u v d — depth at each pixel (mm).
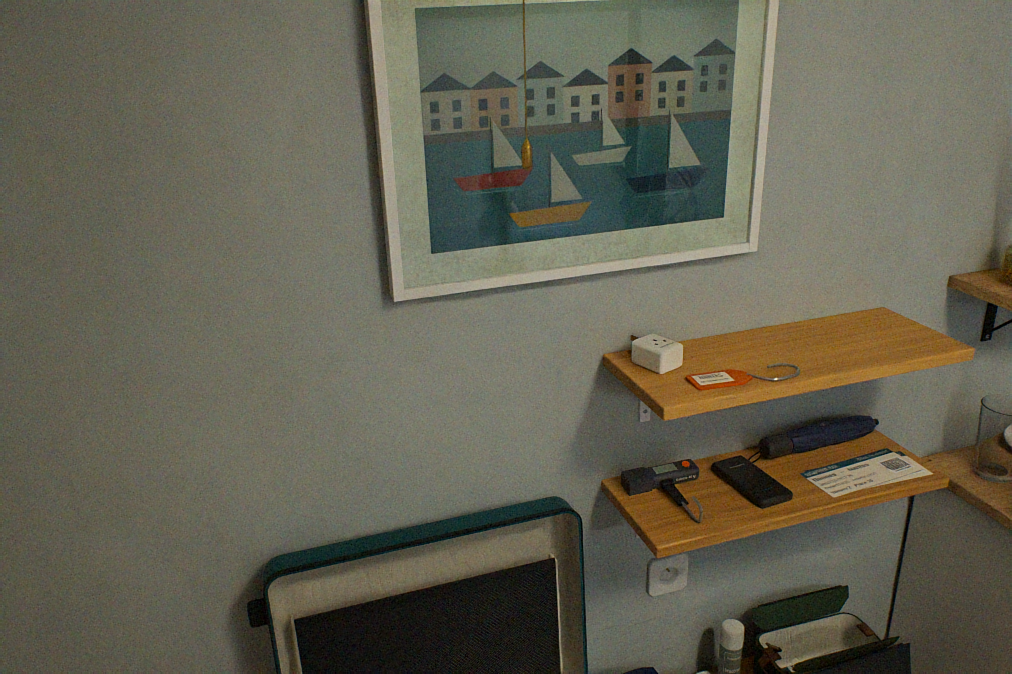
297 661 1374
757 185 1322
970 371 1668
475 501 1405
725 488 1430
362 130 1131
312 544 1336
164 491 1226
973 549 1598
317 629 1339
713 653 1727
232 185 1104
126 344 1134
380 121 1104
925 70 1380
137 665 1315
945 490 1644
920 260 1523
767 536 1654
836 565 1749
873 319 1475
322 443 1278
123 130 1040
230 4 1028
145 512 1228
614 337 1376
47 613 1236
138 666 1316
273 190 1122
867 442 1555
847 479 1440
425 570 1402
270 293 1171
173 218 1095
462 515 1407
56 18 977
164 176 1074
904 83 1376
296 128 1103
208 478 1240
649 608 1623
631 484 1407
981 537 1576
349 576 1362
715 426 1511
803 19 1278
